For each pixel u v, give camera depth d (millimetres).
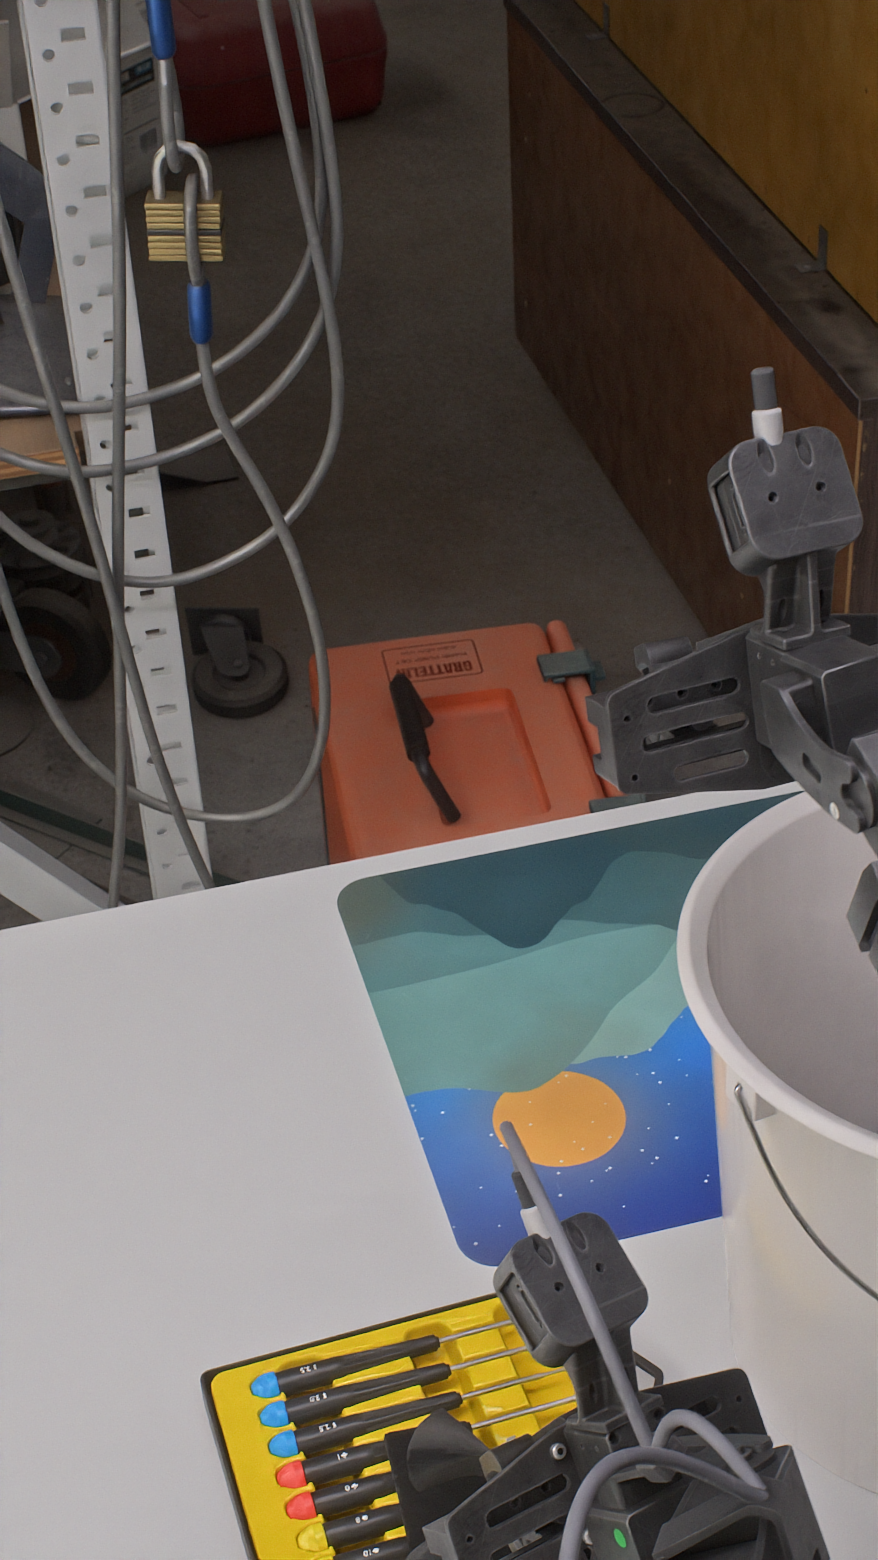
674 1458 754
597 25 3295
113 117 1575
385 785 2421
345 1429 1140
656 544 3200
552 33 3276
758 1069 982
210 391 1687
